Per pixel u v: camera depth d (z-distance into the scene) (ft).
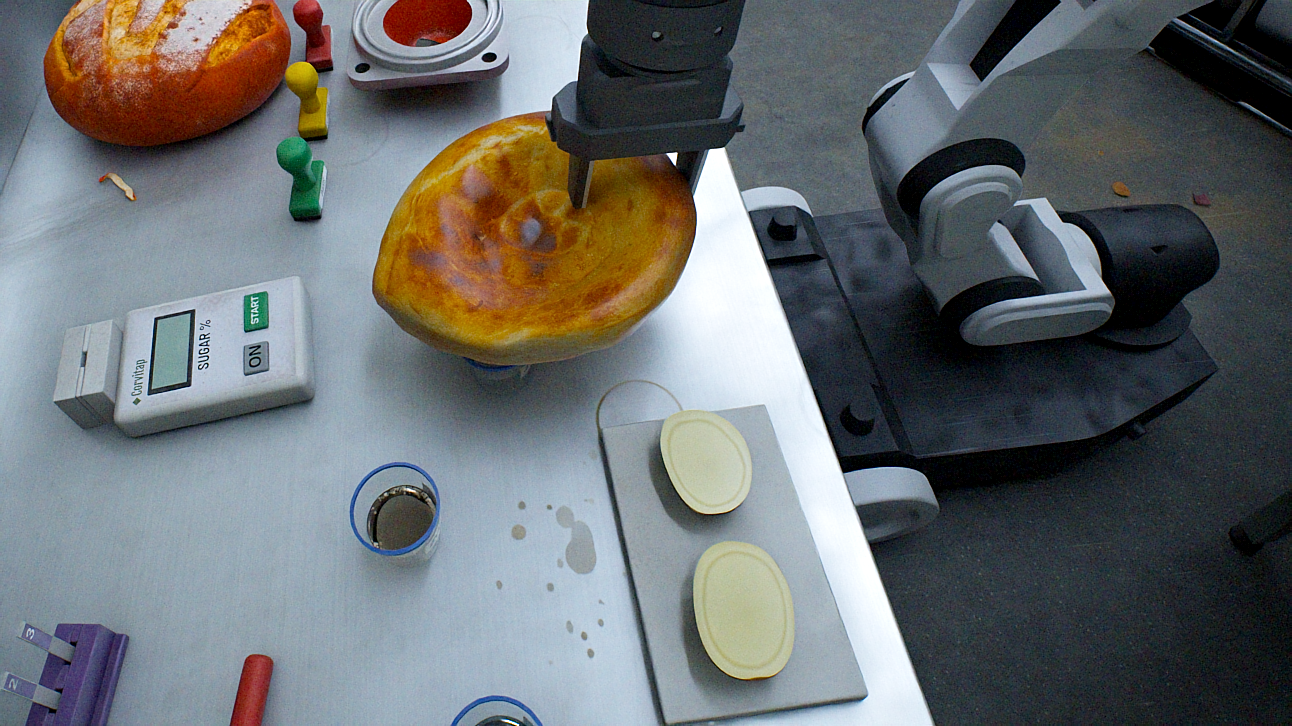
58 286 2.374
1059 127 6.021
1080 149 5.875
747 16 7.182
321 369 2.102
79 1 2.768
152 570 1.830
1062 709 3.857
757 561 1.587
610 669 1.607
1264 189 5.496
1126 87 6.186
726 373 1.969
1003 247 4.044
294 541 1.834
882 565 4.329
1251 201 5.450
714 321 2.060
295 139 2.332
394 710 1.605
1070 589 4.162
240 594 1.776
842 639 1.561
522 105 2.624
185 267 2.364
